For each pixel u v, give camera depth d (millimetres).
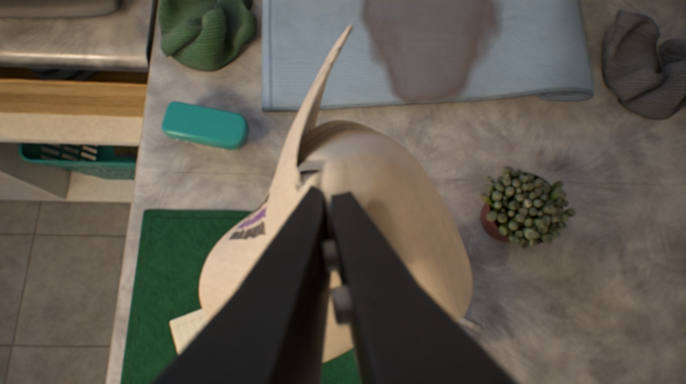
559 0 473
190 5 498
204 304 215
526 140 475
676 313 434
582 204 459
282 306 64
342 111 477
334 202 88
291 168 116
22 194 1163
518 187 409
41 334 1255
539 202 383
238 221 441
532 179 403
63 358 1241
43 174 1116
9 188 1106
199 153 460
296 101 469
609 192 463
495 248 444
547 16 468
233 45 485
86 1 476
